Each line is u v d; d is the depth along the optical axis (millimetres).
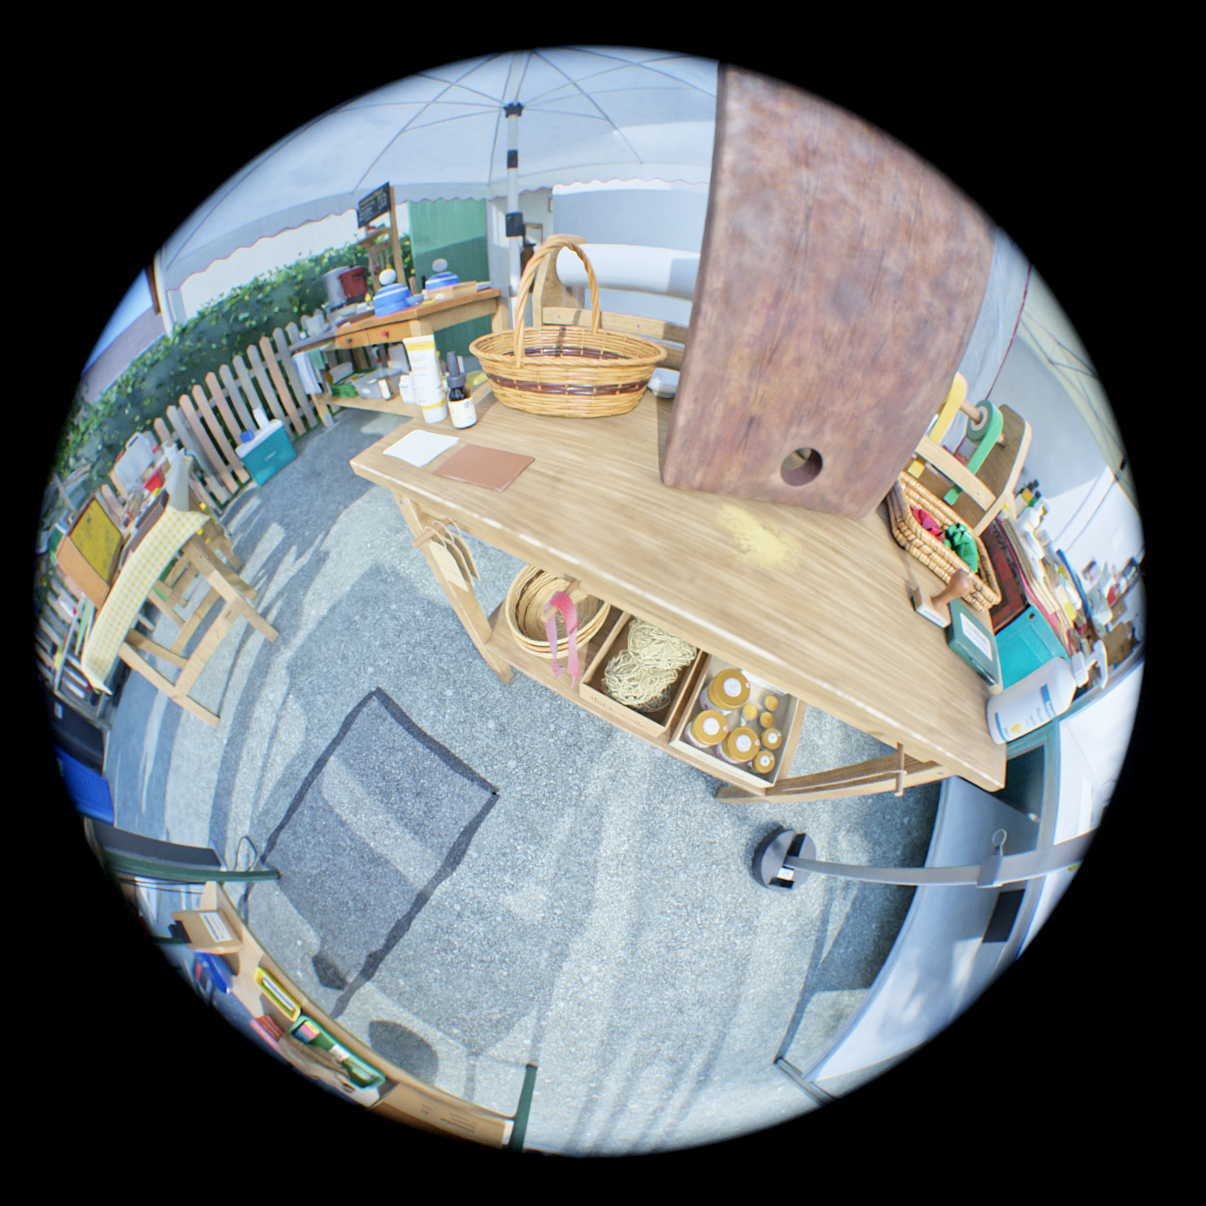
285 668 947
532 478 290
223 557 1268
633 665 628
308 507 1475
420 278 1830
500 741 893
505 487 280
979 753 138
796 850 665
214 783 612
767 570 240
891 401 164
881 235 56
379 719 893
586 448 322
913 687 182
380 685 957
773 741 575
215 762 663
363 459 321
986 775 124
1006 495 196
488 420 360
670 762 873
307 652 995
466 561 397
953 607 211
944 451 250
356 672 974
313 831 647
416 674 990
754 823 759
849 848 666
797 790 461
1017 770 395
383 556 1264
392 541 1312
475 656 1038
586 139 615
